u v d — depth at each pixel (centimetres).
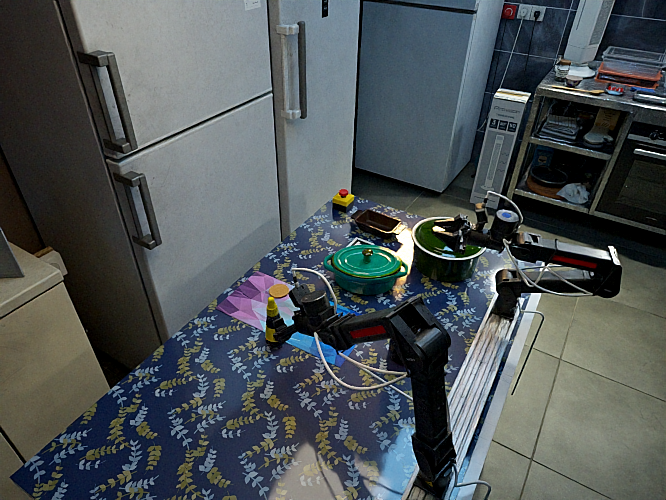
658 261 290.5
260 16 157.6
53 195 160.9
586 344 235.2
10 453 135.1
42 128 141.1
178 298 169.6
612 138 287.2
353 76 227.3
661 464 185.8
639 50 294.9
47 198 164.7
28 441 139.1
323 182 237.0
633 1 284.2
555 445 191.5
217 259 181.6
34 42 120.4
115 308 184.0
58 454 110.6
